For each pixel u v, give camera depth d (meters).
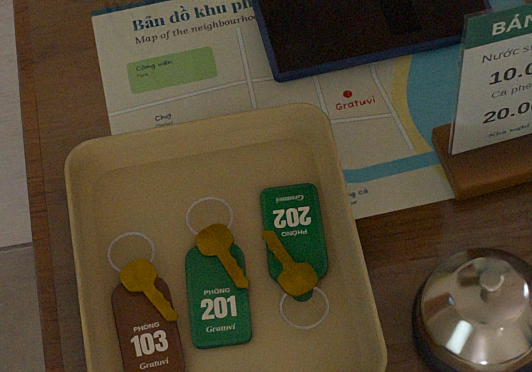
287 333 0.746
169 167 0.810
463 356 0.706
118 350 0.745
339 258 0.770
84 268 0.763
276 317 0.751
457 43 0.853
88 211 0.795
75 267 0.754
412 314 0.742
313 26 0.858
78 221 0.780
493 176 0.781
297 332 0.746
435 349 0.718
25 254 1.563
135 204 0.797
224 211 0.791
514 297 0.705
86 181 0.806
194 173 0.807
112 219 0.792
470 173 0.783
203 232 0.775
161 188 0.802
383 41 0.849
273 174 0.803
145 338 0.744
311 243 0.771
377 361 0.725
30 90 0.861
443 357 0.715
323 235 0.774
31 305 1.620
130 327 0.748
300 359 0.737
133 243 0.783
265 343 0.743
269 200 0.789
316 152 0.809
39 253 0.794
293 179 0.801
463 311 0.704
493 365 0.705
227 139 0.816
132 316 0.752
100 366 0.735
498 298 0.703
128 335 0.745
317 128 0.812
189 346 0.744
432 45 0.848
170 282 0.767
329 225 0.782
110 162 0.812
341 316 0.750
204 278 0.763
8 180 1.433
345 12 0.863
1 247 1.553
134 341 0.743
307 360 0.736
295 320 0.750
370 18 0.859
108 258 0.771
